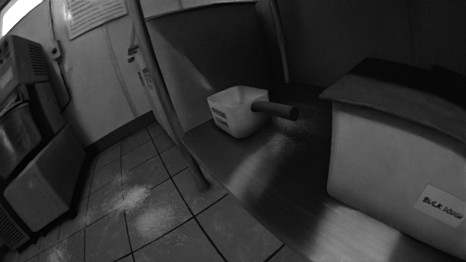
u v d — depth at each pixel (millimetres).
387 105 114
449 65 162
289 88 714
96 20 934
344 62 562
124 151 1209
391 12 282
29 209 379
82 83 1071
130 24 1160
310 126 427
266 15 747
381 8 306
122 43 1187
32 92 550
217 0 954
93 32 974
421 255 77
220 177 351
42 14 503
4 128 246
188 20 553
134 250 466
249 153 397
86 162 1183
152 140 1246
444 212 61
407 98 113
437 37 164
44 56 713
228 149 431
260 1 718
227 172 359
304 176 295
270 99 651
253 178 326
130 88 1376
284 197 269
